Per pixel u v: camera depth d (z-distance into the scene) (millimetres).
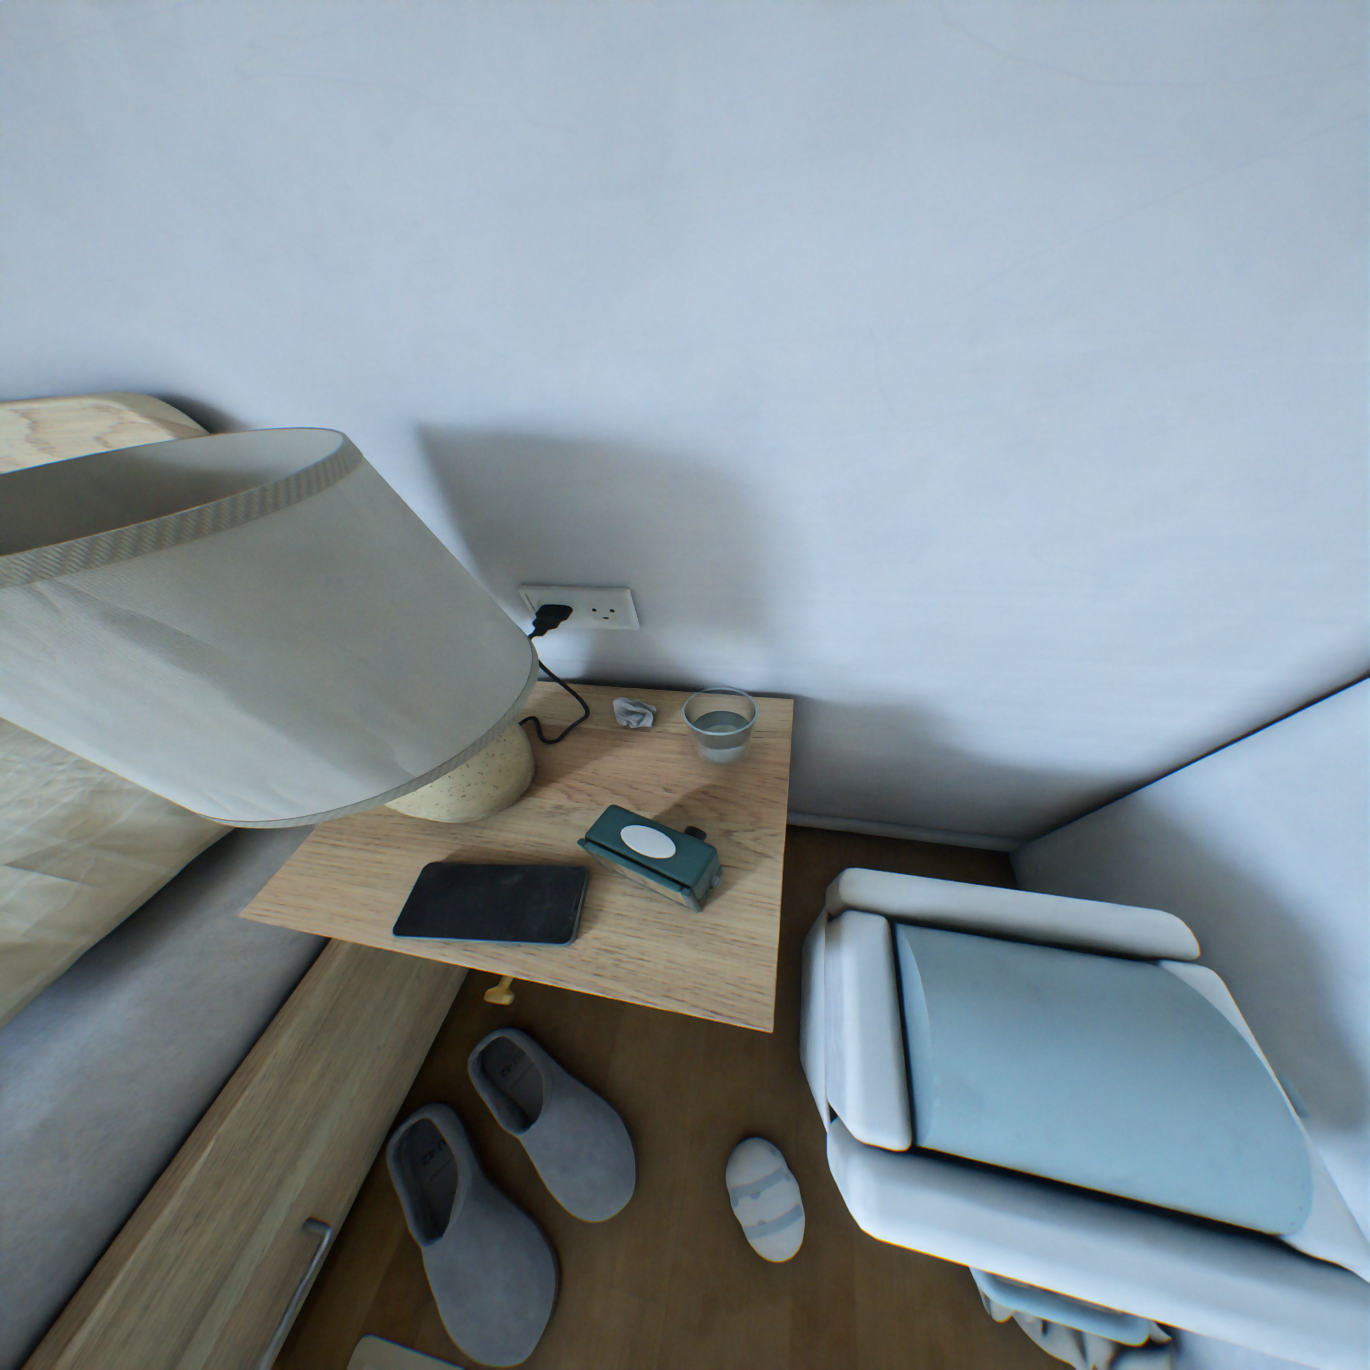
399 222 235
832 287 228
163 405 328
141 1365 368
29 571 139
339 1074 523
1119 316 219
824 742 633
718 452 309
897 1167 293
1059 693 461
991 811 736
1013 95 173
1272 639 362
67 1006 397
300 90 202
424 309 266
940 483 302
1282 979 396
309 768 227
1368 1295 243
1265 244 193
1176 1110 268
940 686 484
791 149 193
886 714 547
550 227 226
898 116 181
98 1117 359
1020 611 381
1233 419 246
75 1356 328
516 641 322
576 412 302
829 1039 398
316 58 193
